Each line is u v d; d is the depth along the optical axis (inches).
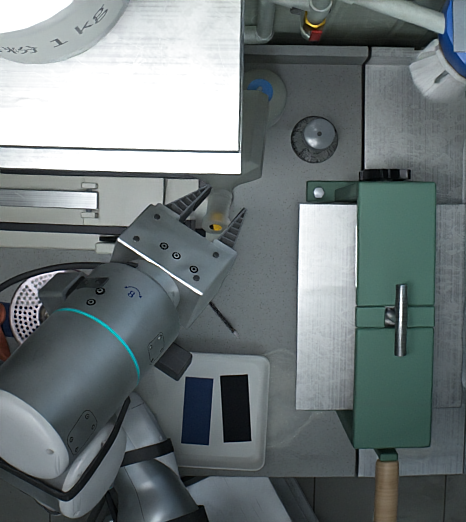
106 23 24.35
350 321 50.83
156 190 56.97
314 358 50.55
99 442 34.52
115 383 33.65
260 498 63.83
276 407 57.87
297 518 82.69
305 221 51.63
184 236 39.32
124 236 38.51
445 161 60.02
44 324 34.73
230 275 59.10
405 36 59.54
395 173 49.72
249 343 58.48
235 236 41.01
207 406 57.71
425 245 46.44
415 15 40.60
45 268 38.20
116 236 54.76
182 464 56.54
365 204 46.76
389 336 45.81
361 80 60.82
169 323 36.25
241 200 59.77
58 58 24.77
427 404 45.29
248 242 59.39
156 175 57.60
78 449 32.21
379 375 45.53
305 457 57.38
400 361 45.62
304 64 60.97
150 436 49.29
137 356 34.70
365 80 60.81
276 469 57.28
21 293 58.99
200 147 24.90
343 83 60.78
